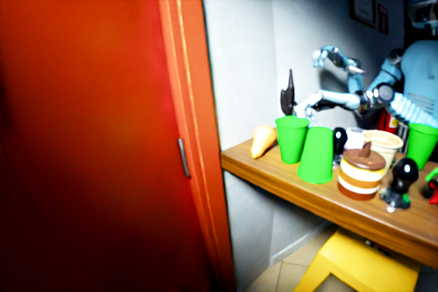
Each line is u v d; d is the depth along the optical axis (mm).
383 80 698
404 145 634
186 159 520
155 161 447
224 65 489
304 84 724
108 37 290
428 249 170
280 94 623
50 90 221
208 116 484
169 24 366
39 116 212
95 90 291
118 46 313
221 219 631
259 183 455
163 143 465
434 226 186
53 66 217
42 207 222
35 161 212
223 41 465
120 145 355
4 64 152
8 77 161
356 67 640
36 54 189
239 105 565
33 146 208
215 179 560
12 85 169
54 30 203
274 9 552
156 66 408
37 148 214
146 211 432
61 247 246
